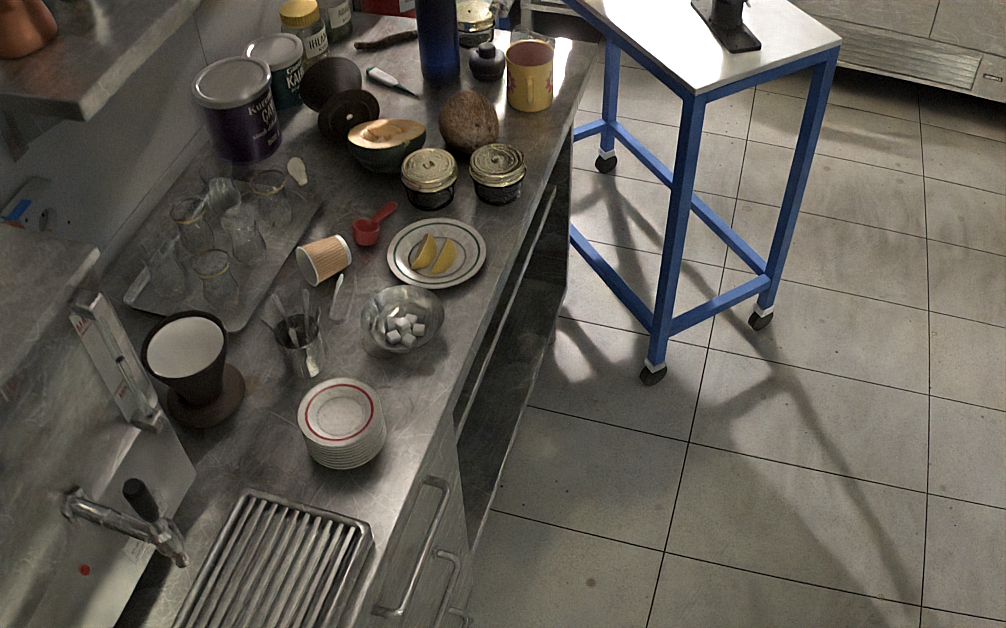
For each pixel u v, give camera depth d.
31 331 0.743
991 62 2.783
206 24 1.525
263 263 1.384
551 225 2.145
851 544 1.984
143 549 1.005
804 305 2.464
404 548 1.230
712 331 2.412
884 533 1.997
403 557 1.234
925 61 2.889
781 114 3.037
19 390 0.745
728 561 1.974
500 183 1.408
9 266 0.798
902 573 1.927
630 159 2.887
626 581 1.953
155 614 1.010
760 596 1.914
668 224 1.900
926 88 3.149
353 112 1.525
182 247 1.414
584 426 2.226
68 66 0.958
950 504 2.035
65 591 0.865
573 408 2.262
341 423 1.120
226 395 1.201
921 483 2.078
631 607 1.912
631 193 2.780
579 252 2.362
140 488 0.750
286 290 1.347
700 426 2.215
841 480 2.097
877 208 2.718
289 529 1.051
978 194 2.760
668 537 2.021
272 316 1.314
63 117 0.935
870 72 2.979
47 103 0.926
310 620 0.975
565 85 1.670
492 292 1.334
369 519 1.094
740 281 2.529
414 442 1.166
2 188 1.135
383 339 1.269
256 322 1.307
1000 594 1.870
